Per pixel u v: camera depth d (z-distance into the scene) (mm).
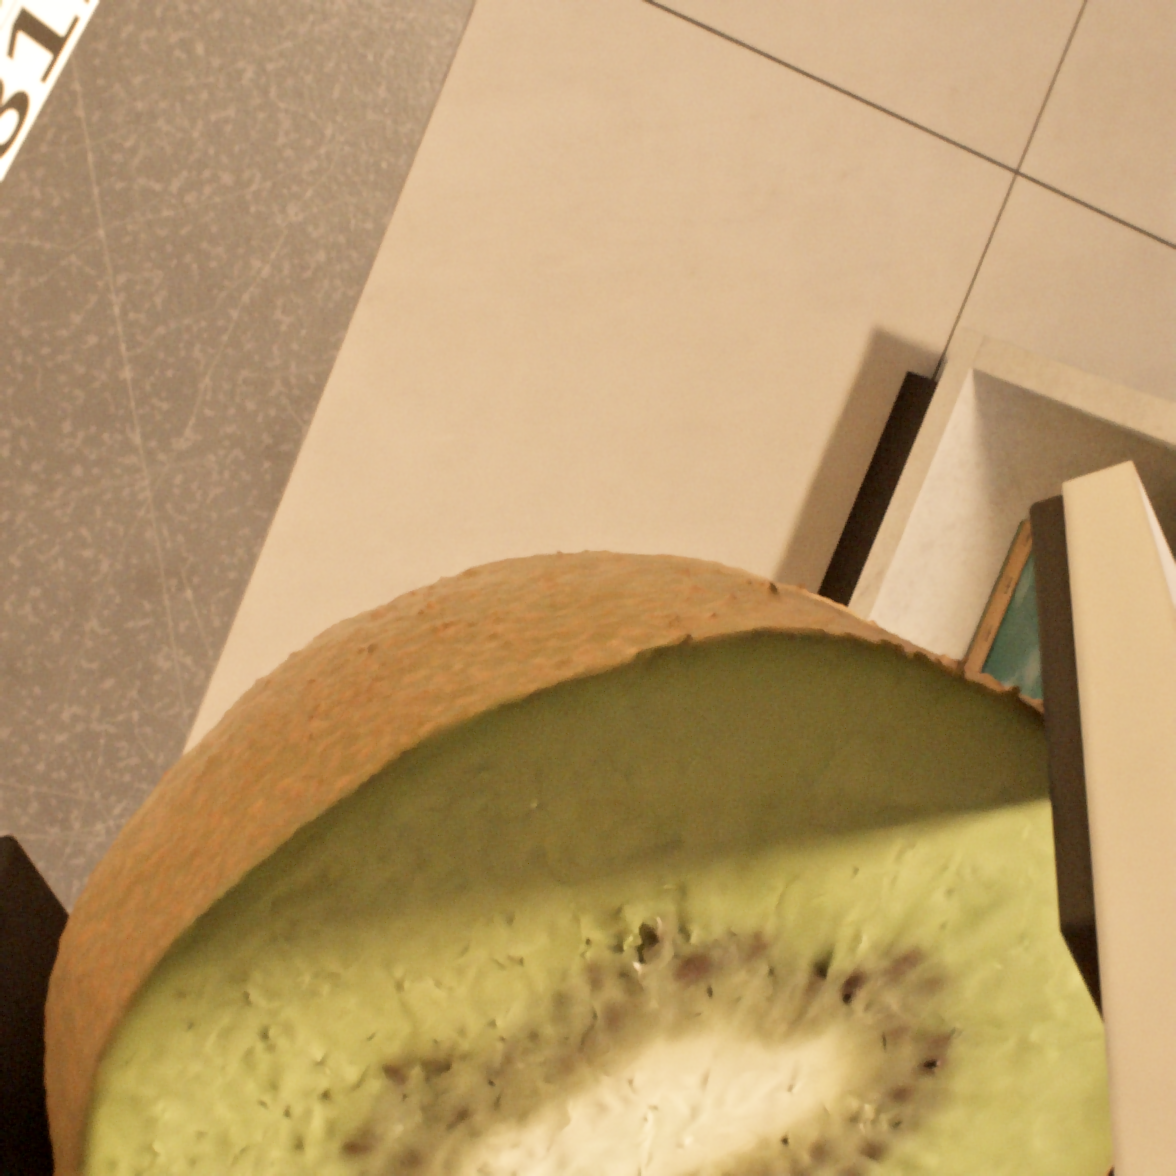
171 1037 150
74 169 499
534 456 1644
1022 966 167
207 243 514
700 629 153
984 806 162
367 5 516
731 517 1714
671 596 158
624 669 151
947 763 160
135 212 506
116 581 522
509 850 153
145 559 524
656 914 157
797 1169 168
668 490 1690
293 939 151
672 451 1684
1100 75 1754
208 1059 152
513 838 153
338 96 518
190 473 524
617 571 163
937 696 158
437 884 152
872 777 159
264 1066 153
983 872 164
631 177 1626
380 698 154
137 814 168
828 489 1741
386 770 149
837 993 164
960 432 1647
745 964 161
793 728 156
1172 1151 121
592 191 1617
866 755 158
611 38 1598
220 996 150
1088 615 151
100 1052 149
